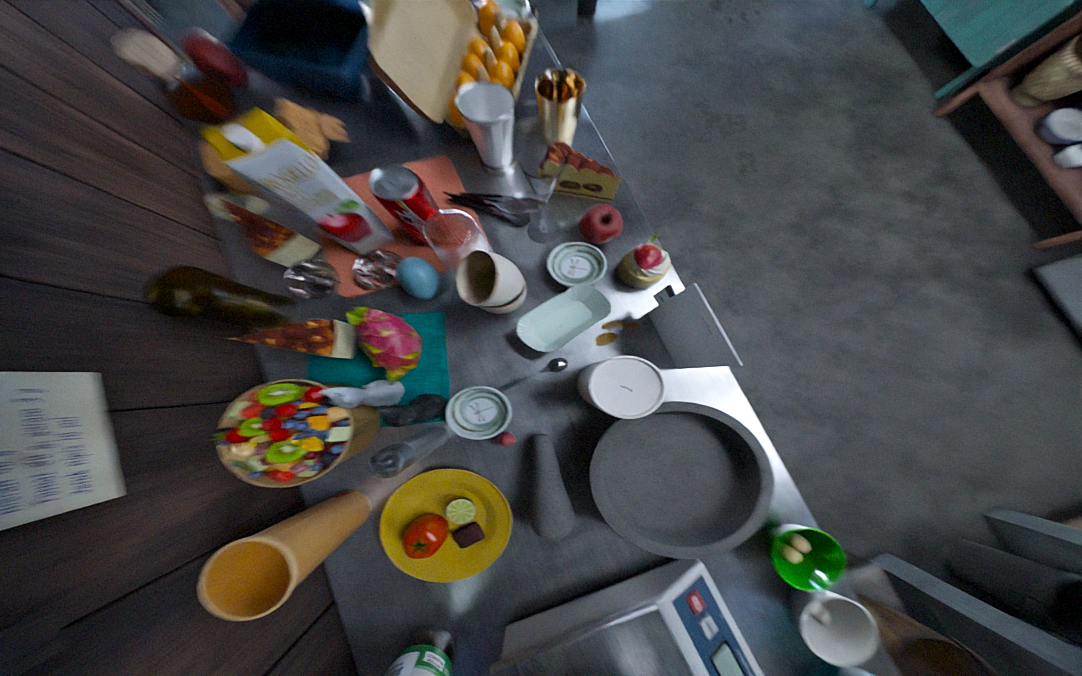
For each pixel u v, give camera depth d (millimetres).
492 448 401
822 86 1455
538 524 340
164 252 361
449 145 474
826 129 1417
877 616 876
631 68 1458
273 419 301
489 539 371
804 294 1283
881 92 1454
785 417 1198
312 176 289
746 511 341
